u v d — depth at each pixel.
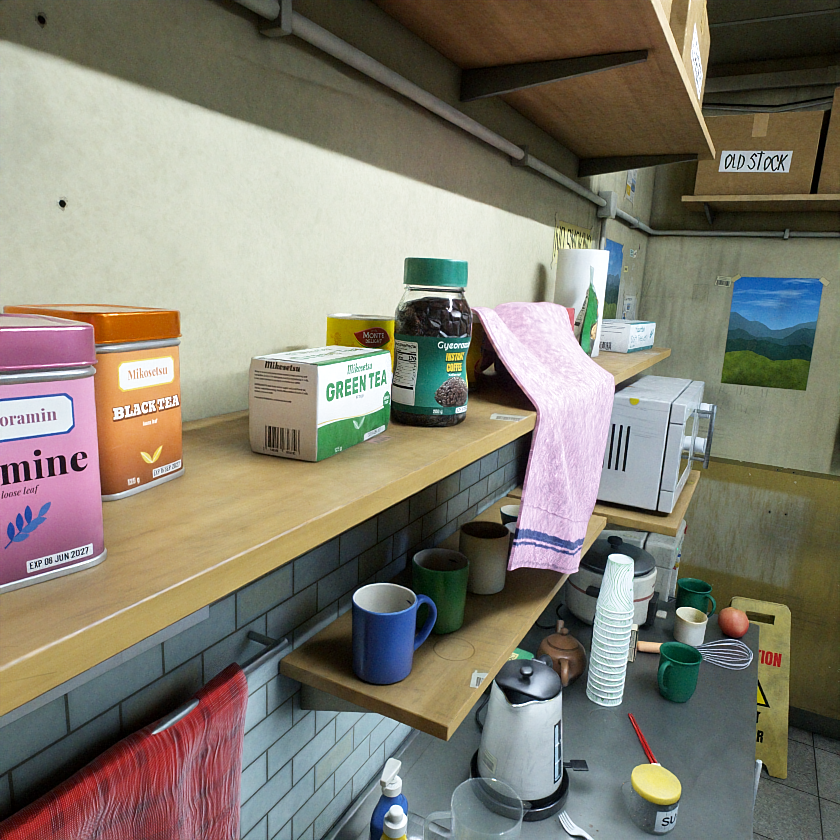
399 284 0.935
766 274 2.459
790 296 2.433
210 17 0.576
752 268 2.477
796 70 2.283
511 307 1.051
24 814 0.476
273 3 0.603
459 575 0.866
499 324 0.841
